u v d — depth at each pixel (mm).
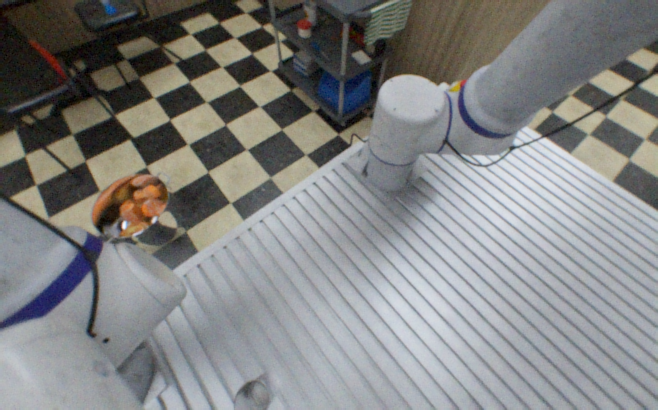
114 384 234
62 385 210
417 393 585
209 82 2182
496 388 592
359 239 748
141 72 2219
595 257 740
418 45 1589
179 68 2254
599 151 1937
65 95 1481
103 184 1711
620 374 611
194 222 1603
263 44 2436
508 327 651
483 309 669
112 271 406
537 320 660
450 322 653
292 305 663
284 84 2192
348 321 649
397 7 1244
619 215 804
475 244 750
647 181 1823
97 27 1760
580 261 734
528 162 890
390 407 572
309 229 759
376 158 734
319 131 1963
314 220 785
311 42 1648
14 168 1751
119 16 1801
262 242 738
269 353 614
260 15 2655
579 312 675
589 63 349
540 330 650
